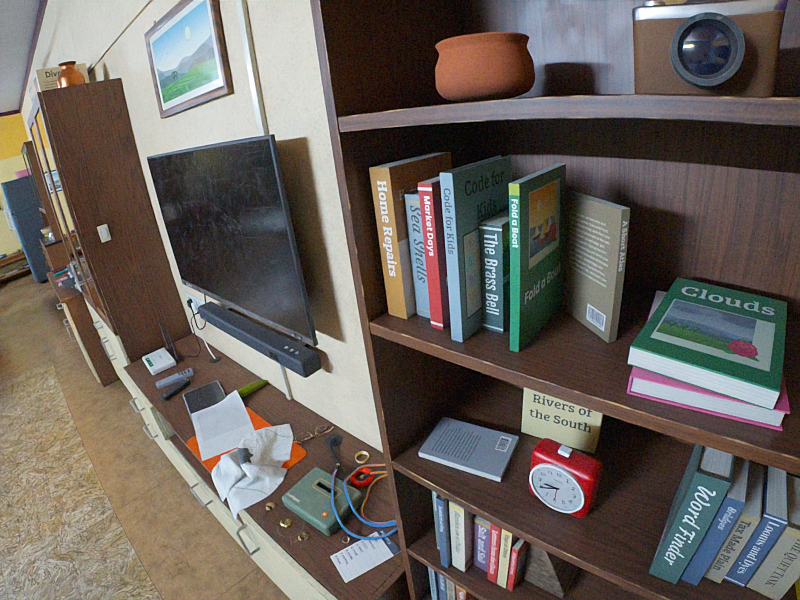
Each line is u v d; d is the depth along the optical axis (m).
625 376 0.398
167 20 1.202
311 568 0.950
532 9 0.528
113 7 1.504
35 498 1.825
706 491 0.347
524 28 0.548
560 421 0.650
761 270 0.452
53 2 2.212
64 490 1.887
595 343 0.461
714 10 0.273
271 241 1.078
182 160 1.290
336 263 1.089
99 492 1.882
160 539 1.623
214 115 1.237
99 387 2.841
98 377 2.796
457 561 0.729
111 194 1.816
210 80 1.153
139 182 1.907
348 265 1.057
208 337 2.102
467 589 0.700
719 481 0.334
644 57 0.324
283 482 1.229
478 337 0.508
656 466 0.581
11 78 4.026
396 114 0.412
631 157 0.524
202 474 1.507
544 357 0.451
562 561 0.646
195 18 1.090
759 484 0.372
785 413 0.301
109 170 1.785
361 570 0.934
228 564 1.509
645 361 0.366
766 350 0.324
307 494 1.123
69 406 2.630
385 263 0.559
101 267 1.846
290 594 1.229
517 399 0.790
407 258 0.548
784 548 0.337
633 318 0.497
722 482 0.332
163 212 1.601
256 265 1.189
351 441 1.371
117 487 1.918
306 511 1.068
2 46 3.007
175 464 1.870
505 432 0.714
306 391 1.519
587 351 0.449
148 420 1.922
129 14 1.409
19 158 6.084
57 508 1.768
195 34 1.120
